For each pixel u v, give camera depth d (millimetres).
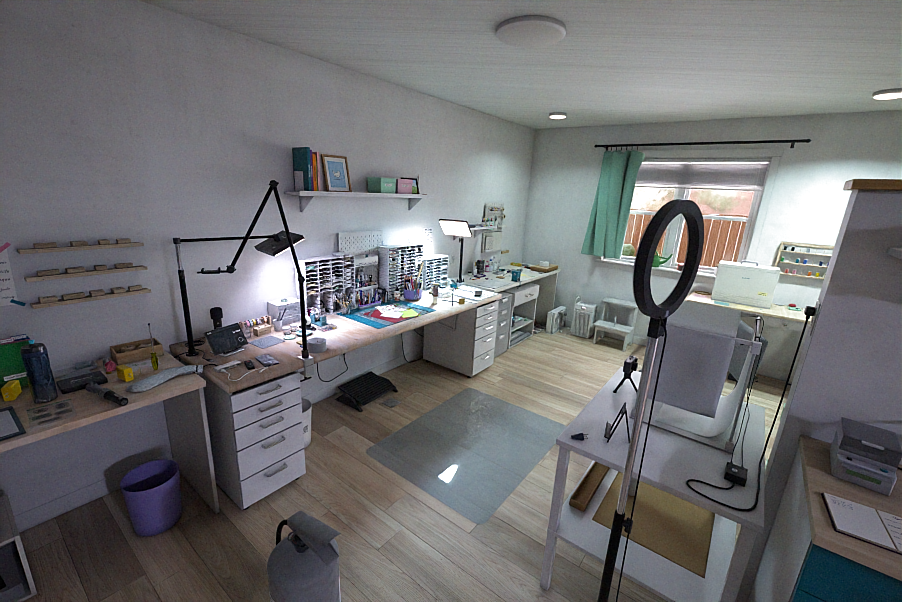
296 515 1156
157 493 1853
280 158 2519
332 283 2862
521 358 4148
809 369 1339
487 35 2057
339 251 2992
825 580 982
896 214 1154
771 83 2635
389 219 3361
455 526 2038
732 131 3814
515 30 1889
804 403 1364
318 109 2655
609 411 1758
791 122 3551
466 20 1888
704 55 2190
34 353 1541
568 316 5186
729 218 4033
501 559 1868
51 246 1746
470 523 2061
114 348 2017
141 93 1919
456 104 3738
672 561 1536
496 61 2460
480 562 1847
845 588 960
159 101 1980
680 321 1596
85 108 1777
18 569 1697
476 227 4085
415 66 2641
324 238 2894
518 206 5068
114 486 2155
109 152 1871
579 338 4812
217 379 1878
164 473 2038
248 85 2287
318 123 2676
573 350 4431
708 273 4215
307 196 2625
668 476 1363
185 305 2040
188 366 1932
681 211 819
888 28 1758
